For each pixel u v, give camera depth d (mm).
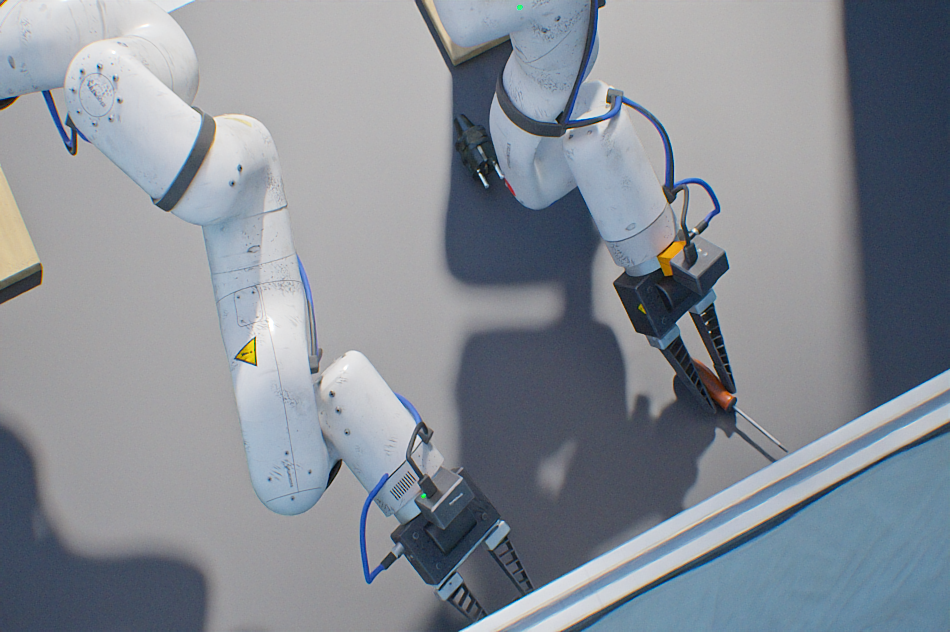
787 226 2903
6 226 2911
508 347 2854
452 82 2986
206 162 2473
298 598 2747
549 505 2780
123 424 2830
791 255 2889
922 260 2882
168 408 2836
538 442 2809
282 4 3033
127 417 2833
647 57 2993
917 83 2970
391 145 2956
